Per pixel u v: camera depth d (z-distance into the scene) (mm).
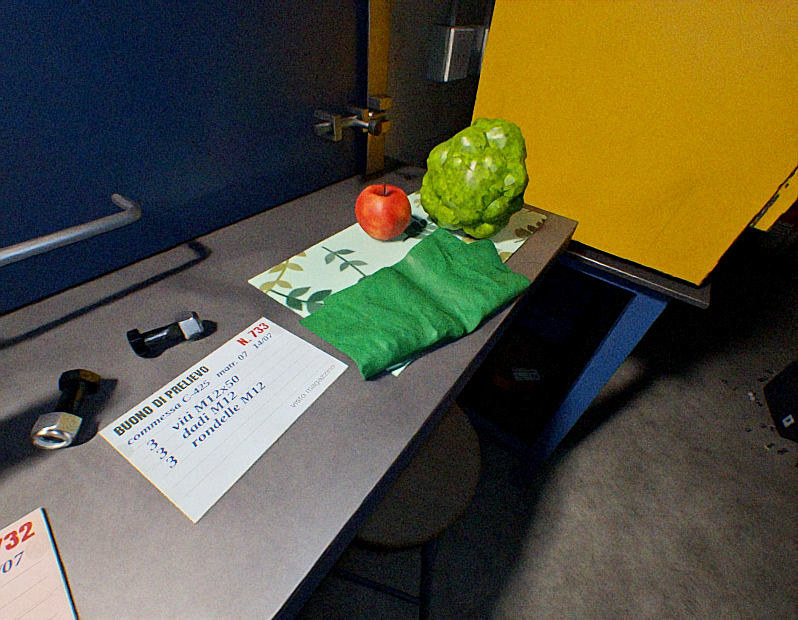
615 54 496
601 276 691
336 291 386
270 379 294
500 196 427
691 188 523
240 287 381
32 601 182
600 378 811
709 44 441
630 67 494
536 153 622
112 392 276
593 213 618
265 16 391
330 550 218
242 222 481
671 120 497
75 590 188
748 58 429
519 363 1263
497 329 371
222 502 225
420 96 738
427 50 691
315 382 296
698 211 532
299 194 544
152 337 299
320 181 568
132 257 391
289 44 427
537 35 536
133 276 380
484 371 1330
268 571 201
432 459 633
